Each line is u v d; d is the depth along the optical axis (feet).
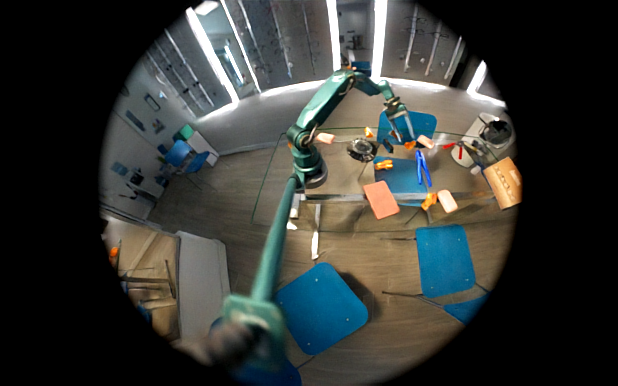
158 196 6.497
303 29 1.982
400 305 2.070
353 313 1.382
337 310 1.468
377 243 3.107
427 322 1.599
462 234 1.484
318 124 1.073
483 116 2.084
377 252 2.977
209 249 3.117
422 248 1.639
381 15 1.513
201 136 5.663
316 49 2.417
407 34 1.600
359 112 4.232
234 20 1.644
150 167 6.351
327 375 1.386
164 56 1.714
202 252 2.807
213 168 6.620
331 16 1.768
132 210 4.896
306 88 3.697
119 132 3.716
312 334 1.298
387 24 1.557
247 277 3.174
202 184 6.060
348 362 1.527
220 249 3.532
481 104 2.250
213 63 2.676
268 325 0.209
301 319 1.467
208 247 3.116
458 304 0.757
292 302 1.640
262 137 5.849
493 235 1.953
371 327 1.949
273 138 5.873
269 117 4.839
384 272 2.646
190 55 2.170
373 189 1.447
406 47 1.875
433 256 1.524
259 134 5.687
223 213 4.656
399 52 2.043
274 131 5.493
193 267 2.286
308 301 1.629
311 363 1.630
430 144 1.576
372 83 1.108
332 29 2.054
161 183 6.883
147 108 3.660
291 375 0.685
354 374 1.302
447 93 2.594
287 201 0.776
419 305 1.914
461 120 3.133
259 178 5.285
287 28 1.962
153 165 6.593
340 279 1.770
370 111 4.101
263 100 4.153
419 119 1.905
